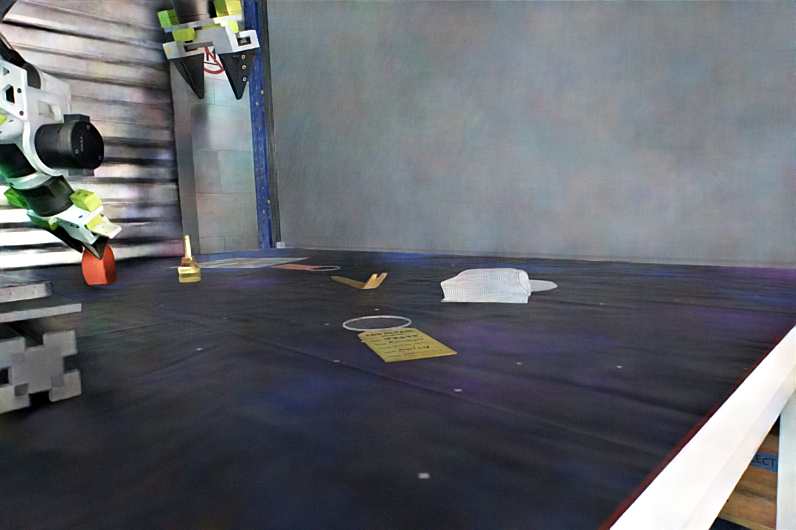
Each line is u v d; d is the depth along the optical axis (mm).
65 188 696
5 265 1797
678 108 805
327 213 1455
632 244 876
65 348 294
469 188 1102
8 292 370
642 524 180
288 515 173
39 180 672
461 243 1136
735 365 312
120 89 2045
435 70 1141
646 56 831
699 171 792
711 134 776
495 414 251
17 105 612
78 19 1942
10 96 645
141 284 820
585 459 204
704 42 771
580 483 186
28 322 320
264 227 2018
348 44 1332
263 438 234
